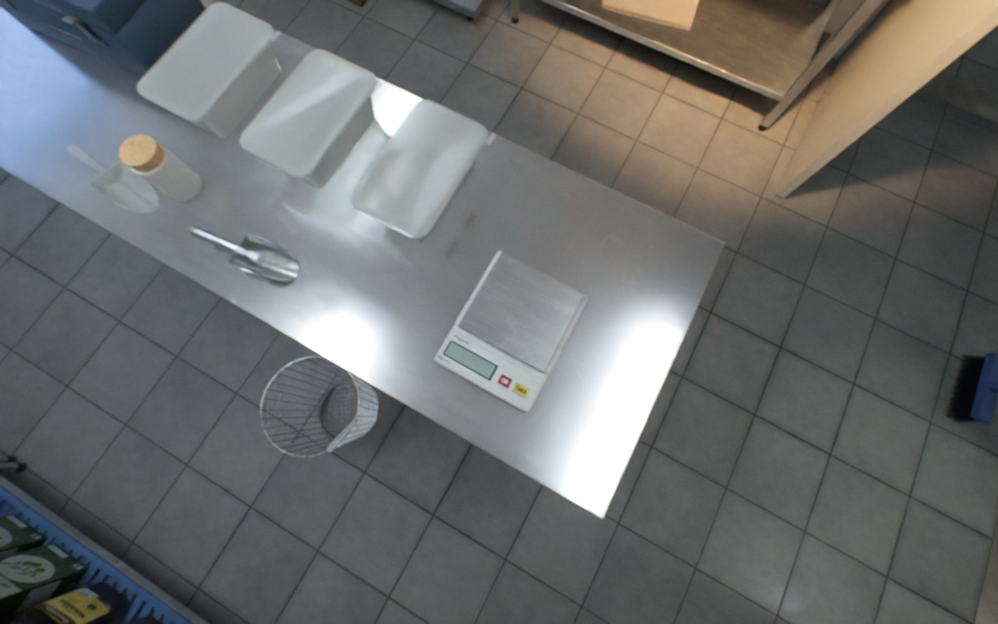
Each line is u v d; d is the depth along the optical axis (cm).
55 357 168.1
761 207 184.5
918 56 126.7
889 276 176.3
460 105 198.4
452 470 157.0
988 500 154.1
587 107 198.0
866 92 149.6
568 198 89.9
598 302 84.0
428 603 145.9
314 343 81.9
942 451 158.5
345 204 89.6
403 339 82.1
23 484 156.0
